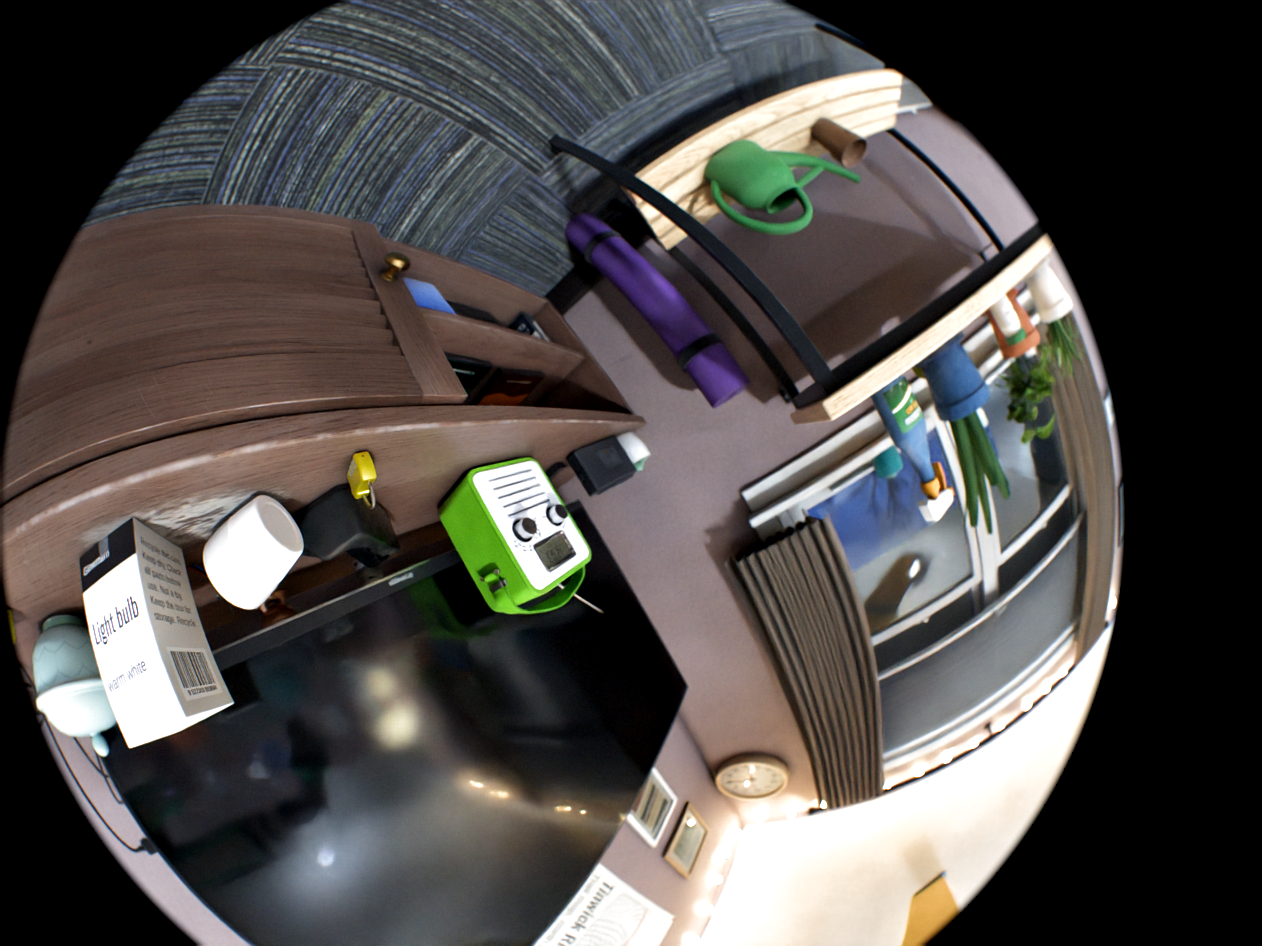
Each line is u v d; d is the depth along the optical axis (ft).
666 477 2.822
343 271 0.783
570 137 1.187
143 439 0.234
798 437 2.122
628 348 2.687
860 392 0.879
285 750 0.615
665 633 3.188
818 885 1.265
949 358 0.708
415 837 0.717
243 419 0.433
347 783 0.698
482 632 1.422
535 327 2.347
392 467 0.875
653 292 1.933
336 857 0.483
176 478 0.306
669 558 2.987
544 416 1.251
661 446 2.776
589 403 2.445
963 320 0.433
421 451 0.898
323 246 0.735
